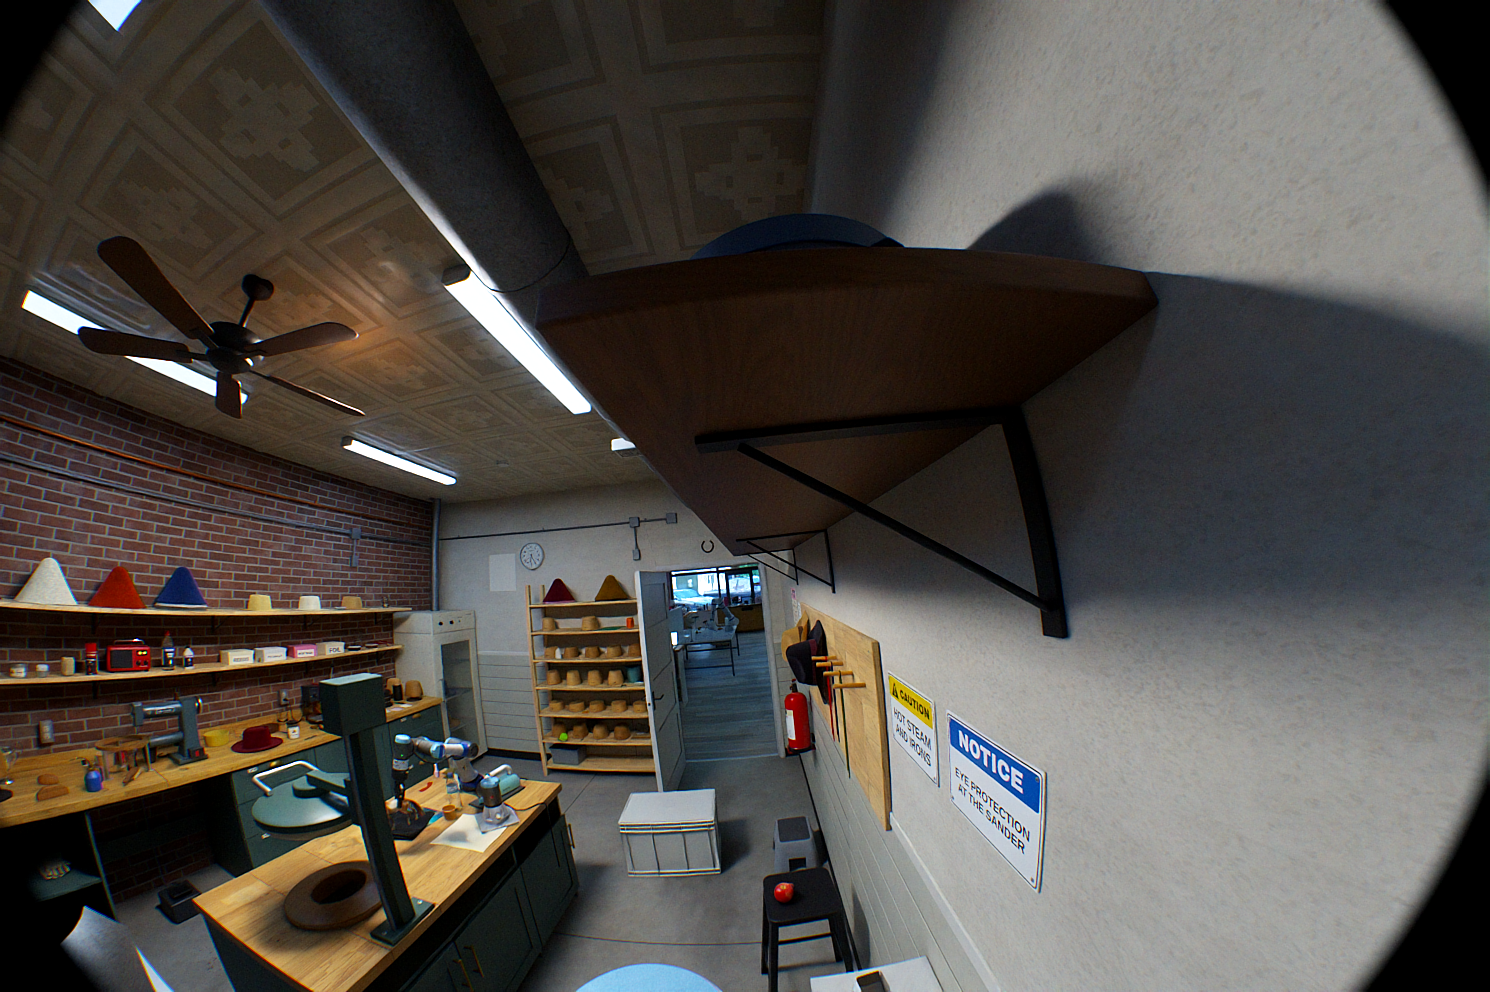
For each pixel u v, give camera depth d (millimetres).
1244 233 101
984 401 331
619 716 3280
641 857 1830
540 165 825
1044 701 320
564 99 661
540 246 772
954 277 174
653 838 1869
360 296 1063
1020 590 317
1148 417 200
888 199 540
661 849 1851
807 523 1160
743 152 882
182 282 624
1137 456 214
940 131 354
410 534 3650
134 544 962
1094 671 256
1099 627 255
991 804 385
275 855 1015
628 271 182
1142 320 190
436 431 2301
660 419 310
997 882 338
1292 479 101
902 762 735
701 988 596
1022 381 290
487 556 4037
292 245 751
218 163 413
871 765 908
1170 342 171
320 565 2449
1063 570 304
